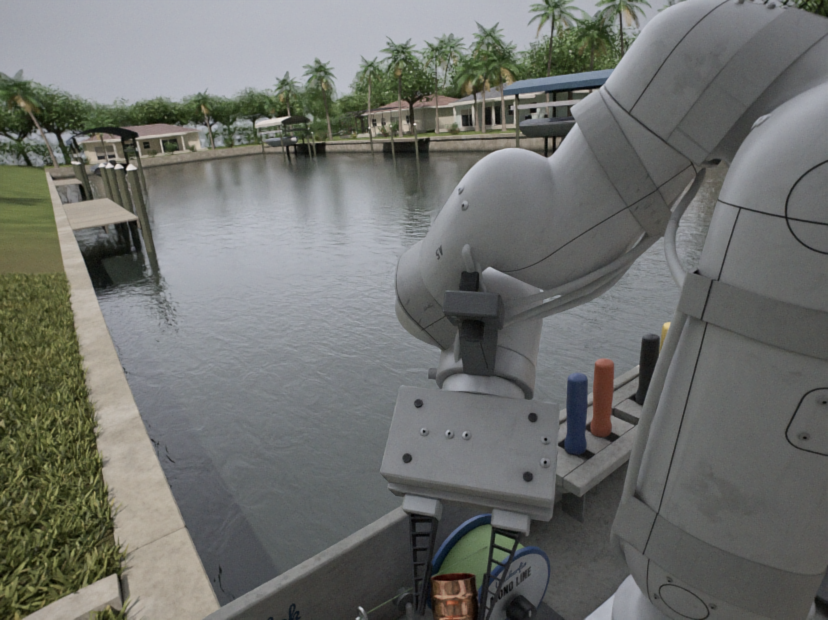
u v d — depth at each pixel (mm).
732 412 198
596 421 599
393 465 339
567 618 515
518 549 439
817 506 197
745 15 244
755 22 242
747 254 182
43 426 2805
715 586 225
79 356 3903
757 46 238
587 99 299
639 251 322
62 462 2583
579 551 598
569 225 311
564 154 312
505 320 360
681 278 213
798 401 182
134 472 2494
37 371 3612
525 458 325
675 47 252
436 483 329
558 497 674
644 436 234
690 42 248
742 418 196
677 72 253
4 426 2854
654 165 279
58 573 1857
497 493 318
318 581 450
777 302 176
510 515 329
